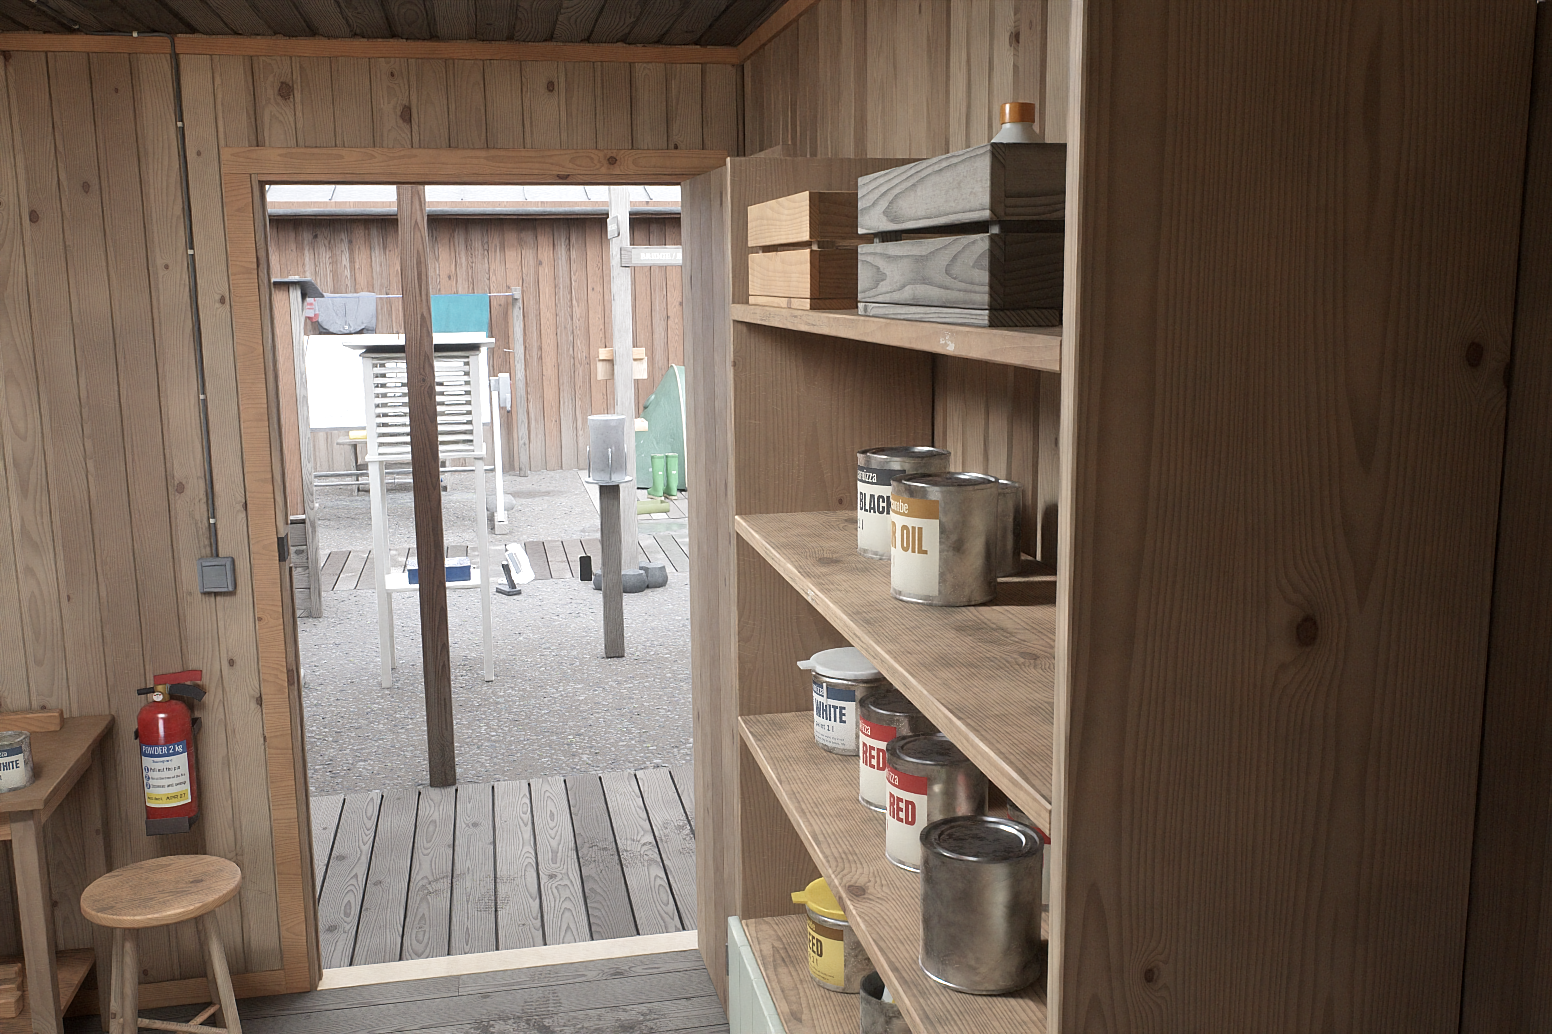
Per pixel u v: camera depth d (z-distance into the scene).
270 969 3.501
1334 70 0.834
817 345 2.001
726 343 2.950
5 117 3.069
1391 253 0.862
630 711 5.761
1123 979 0.908
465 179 3.287
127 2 2.753
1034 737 1.039
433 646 4.857
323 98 3.195
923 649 1.285
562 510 10.781
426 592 4.821
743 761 2.082
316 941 3.557
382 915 3.944
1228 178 0.832
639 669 6.394
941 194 1.102
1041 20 1.608
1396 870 0.938
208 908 2.856
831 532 1.873
